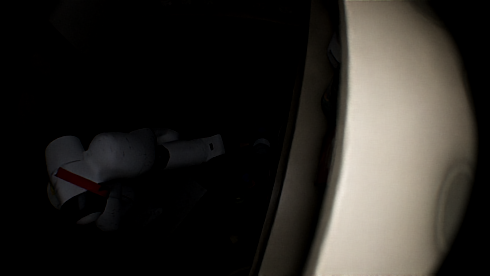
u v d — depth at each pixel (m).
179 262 1.353
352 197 0.082
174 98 1.362
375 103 0.092
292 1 0.689
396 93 0.093
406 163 0.083
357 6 0.112
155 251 0.869
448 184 0.076
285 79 1.075
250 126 1.021
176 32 1.227
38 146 0.649
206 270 1.350
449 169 0.079
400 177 0.082
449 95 0.090
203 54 1.155
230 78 1.422
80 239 0.905
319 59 0.395
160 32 1.051
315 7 0.439
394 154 0.085
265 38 1.141
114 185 0.591
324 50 0.401
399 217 0.077
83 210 0.289
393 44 0.102
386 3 0.114
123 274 0.851
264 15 0.775
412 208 0.077
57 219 0.784
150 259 1.217
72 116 0.873
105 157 0.349
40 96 0.620
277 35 1.159
